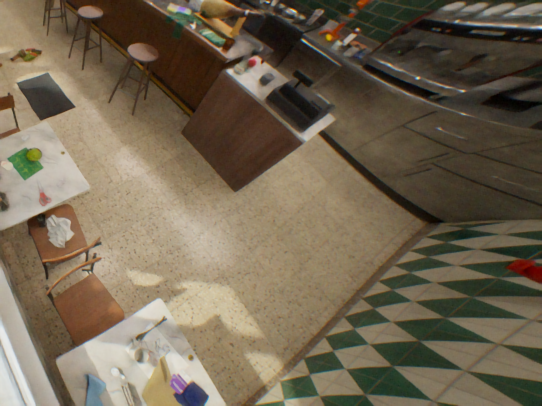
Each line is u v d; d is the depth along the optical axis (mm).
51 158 1829
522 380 1007
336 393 1180
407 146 1944
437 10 1711
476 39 1585
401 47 1877
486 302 1279
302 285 1861
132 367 1151
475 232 1726
